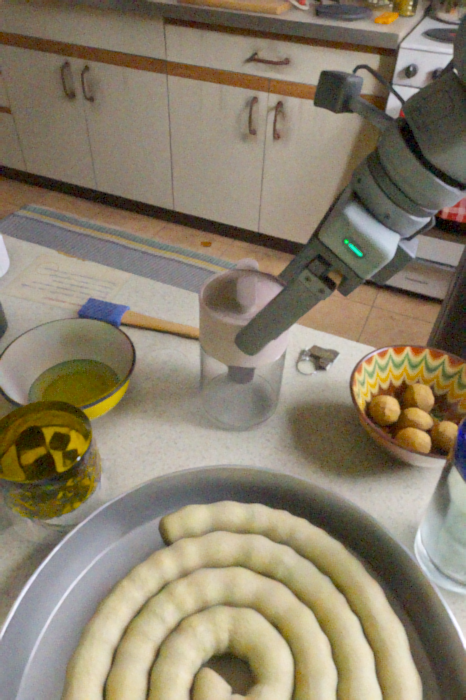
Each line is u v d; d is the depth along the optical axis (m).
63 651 0.381
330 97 0.352
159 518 0.460
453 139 0.304
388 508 0.480
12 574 0.423
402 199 0.338
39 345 0.568
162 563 0.395
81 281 0.726
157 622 0.365
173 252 2.165
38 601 0.381
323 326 1.848
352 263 0.351
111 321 0.650
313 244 0.354
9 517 0.460
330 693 0.338
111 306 0.672
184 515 0.426
